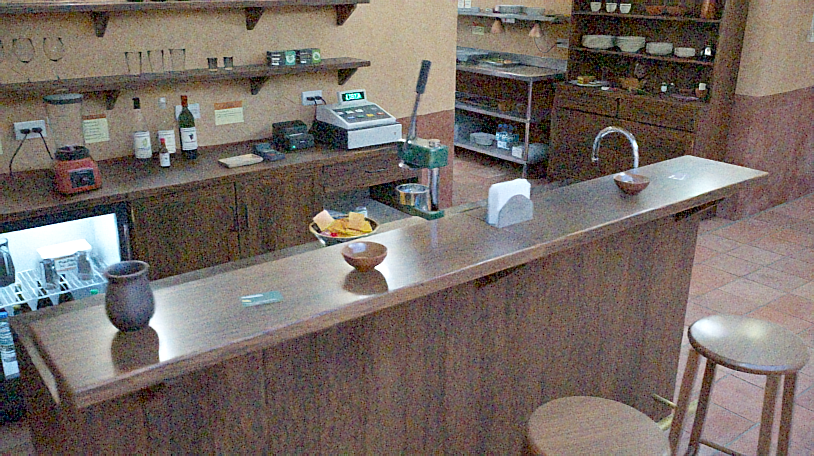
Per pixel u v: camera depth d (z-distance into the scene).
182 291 1.572
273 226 3.491
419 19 4.304
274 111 3.884
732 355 2.047
